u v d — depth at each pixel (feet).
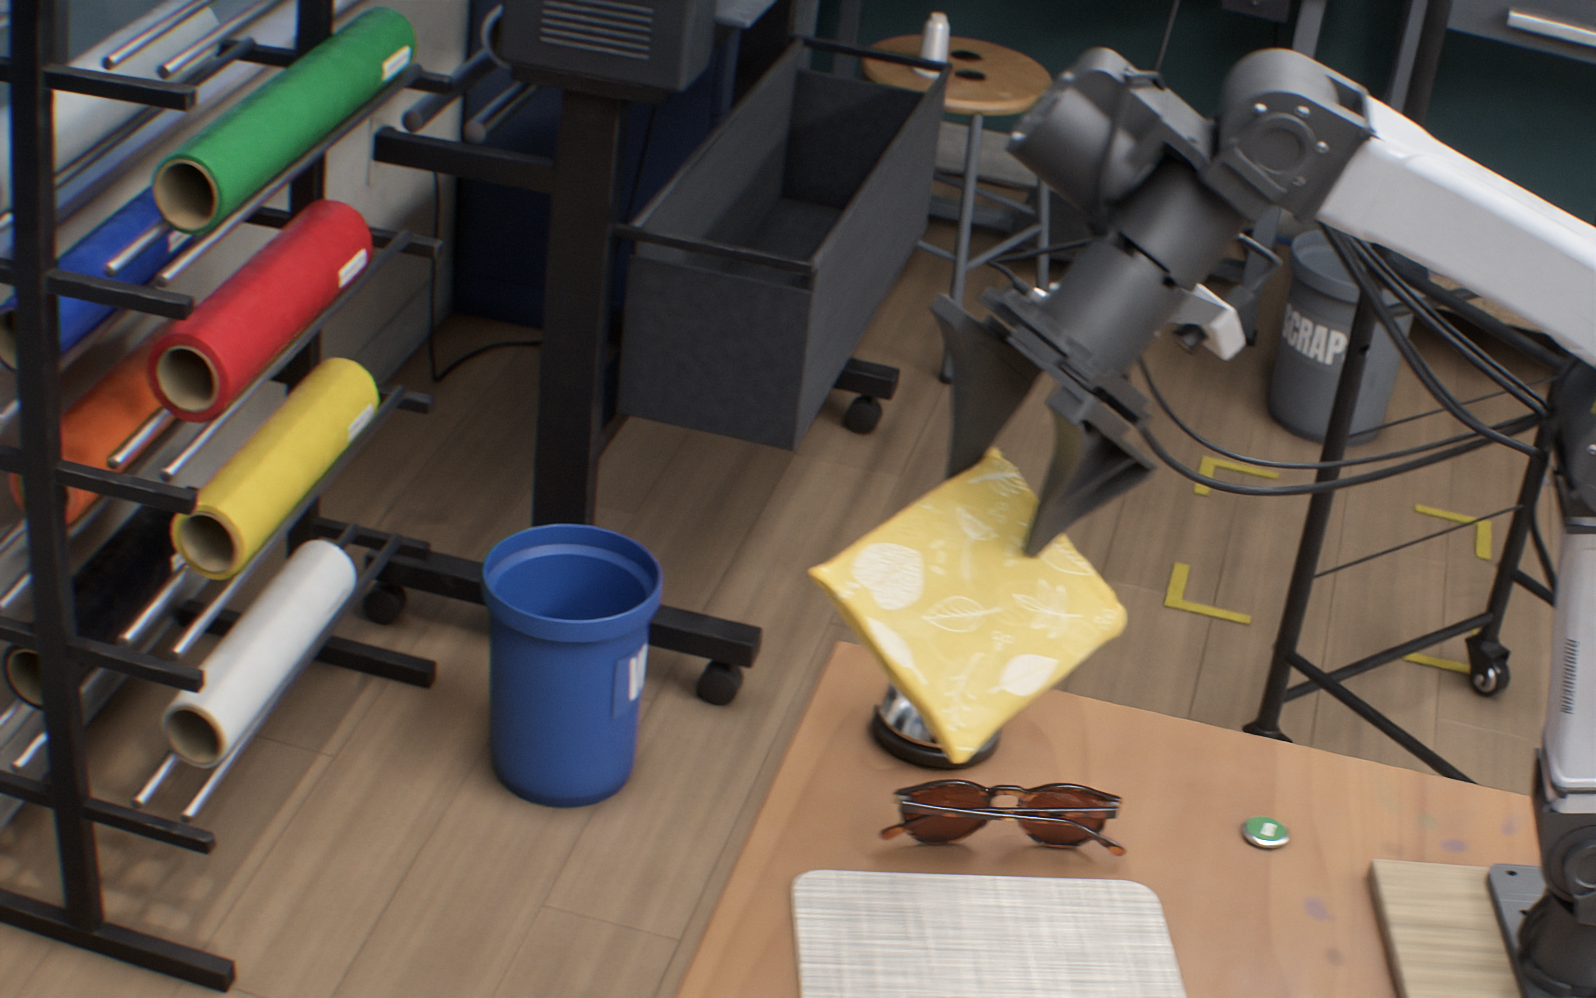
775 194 12.290
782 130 12.076
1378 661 11.328
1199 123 3.976
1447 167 3.903
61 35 8.448
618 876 9.699
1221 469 13.561
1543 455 4.353
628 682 9.820
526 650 9.552
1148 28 15.881
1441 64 15.750
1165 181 3.945
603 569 10.075
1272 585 12.596
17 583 8.046
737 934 4.597
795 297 9.884
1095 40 15.971
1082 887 4.909
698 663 11.068
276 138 7.742
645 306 9.989
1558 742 4.476
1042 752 5.289
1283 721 11.552
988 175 16.554
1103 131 3.866
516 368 13.112
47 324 7.225
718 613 11.443
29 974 8.455
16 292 7.156
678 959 9.352
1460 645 12.436
